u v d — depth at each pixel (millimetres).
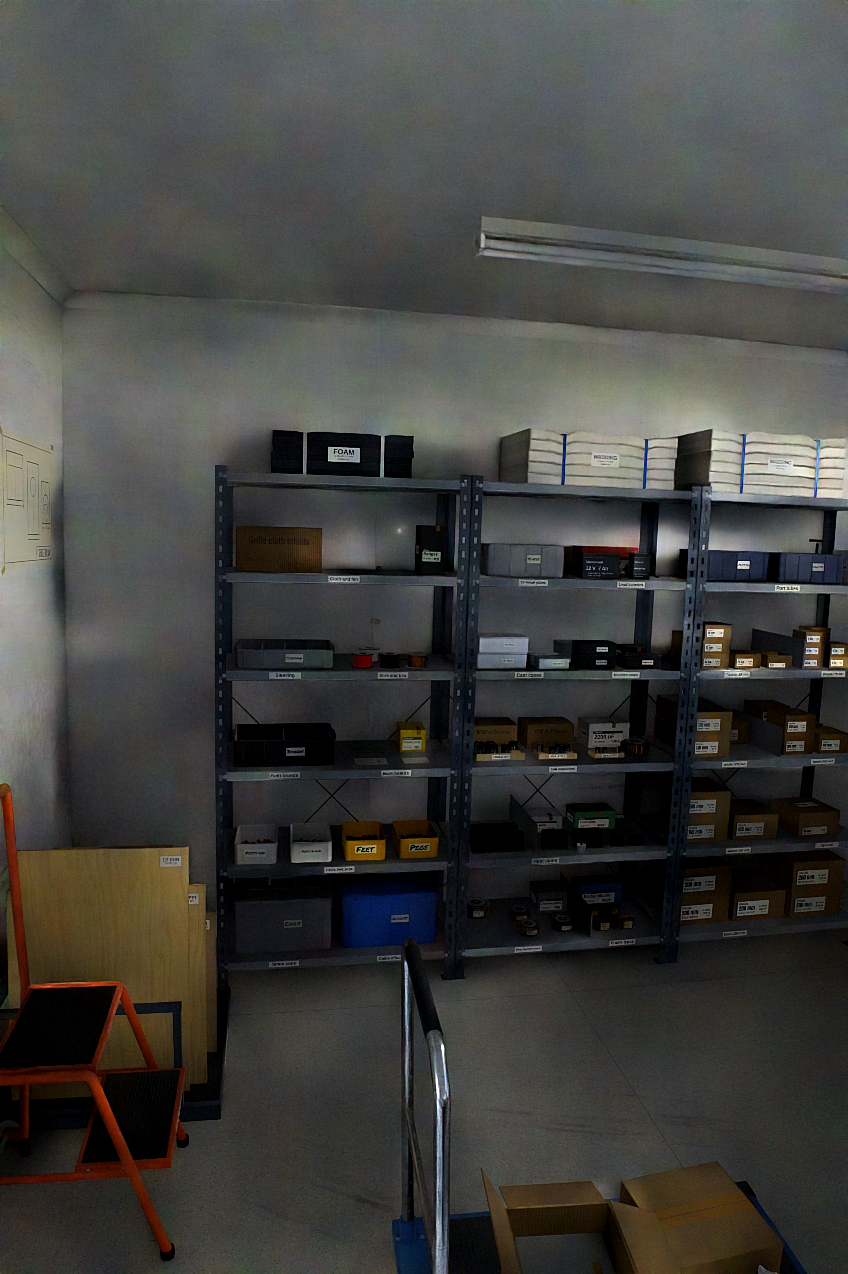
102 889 2373
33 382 2714
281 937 3097
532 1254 1590
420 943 3198
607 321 3276
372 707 3448
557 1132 2344
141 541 3205
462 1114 2413
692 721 3213
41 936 2338
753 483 3178
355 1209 2043
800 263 2388
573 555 3421
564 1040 2795
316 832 3248
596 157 1834
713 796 3346
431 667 3091
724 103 1568
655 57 1423
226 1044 2663
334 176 1983
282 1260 1880
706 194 2008
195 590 3264
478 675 3041
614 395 3465
